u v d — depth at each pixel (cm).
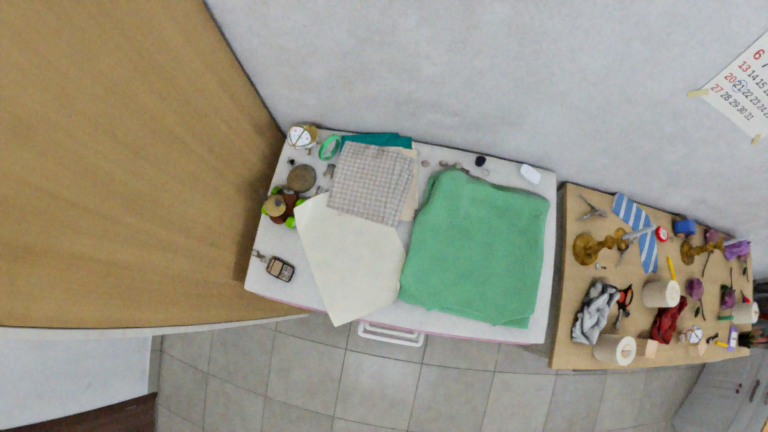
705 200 58.3
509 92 49.7
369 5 36.7
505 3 31.6
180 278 46.4
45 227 18.1
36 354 54.3
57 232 19.9
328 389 138.7
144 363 126.5
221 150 53.7
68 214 21.5
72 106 18.9
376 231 67.1
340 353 143.7
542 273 64.2
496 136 65.1
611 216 71.6
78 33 15.9
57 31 13.0
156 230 38.9
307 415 134.6
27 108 12.9
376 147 71.0
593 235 70.3
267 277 64.7
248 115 60.4
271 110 70.5
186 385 136.4
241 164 62.6
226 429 130.3
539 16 31.8
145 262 36.8
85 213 24.2
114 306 30.1
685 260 66.3
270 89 61.4
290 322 147.7
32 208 16.0
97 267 26.9
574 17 29.7
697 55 24.1
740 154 35.4
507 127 60.6
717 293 63.7
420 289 62.0
